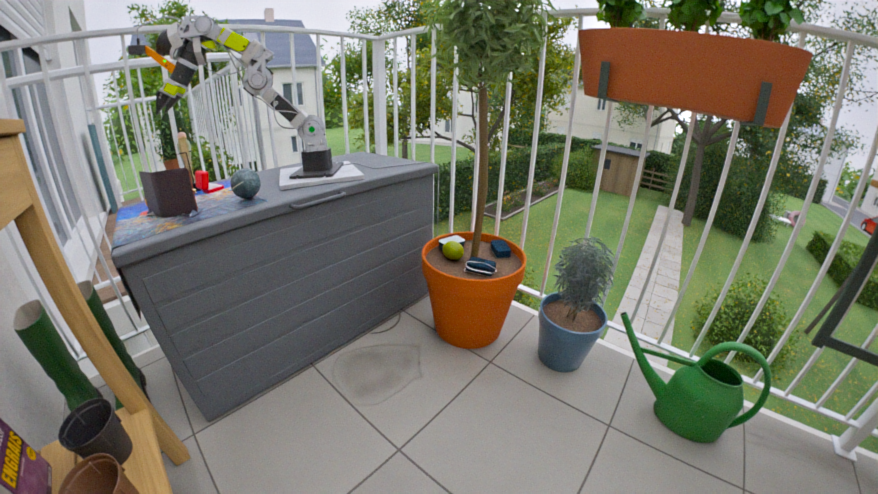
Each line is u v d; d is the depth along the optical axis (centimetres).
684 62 47.1
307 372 88.3
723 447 60.1
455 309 90.9
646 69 52.5
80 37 47.8
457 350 99.8
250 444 64.6
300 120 78.0
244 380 73.2
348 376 88.3
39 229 29.1
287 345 81.4
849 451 46.0
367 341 102.4
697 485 53.0
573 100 81.0
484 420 76.0
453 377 89.5
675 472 57.2
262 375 77.4
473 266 90.7
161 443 51.4
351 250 89.9
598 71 59.5
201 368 62.7
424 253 99.2
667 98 52.2
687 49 45.7
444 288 87.5
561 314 91.6
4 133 20.3
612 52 55.5
